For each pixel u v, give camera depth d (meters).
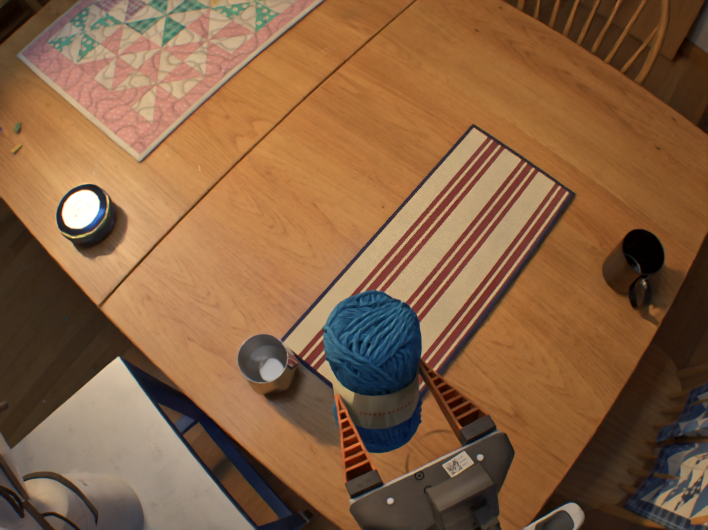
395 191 1.021
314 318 0.937
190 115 1.100
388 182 1.028
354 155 1.051
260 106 1.100
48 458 0.894
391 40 1.152
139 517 0.847
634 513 0.951
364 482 0.466
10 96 1.155
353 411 0.533
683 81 2.032
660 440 0.996
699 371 1.097
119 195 1.041
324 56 1.141
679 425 0.971
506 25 1.164
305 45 1.155
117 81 1.140
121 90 1.130
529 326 0.922
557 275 0.953
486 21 1.169
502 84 1.103
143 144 1.075
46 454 0.897
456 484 0.368
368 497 0.456
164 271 0.981
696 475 0.861
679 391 1.128
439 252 0.971
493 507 0.372
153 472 0.886
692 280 1.724
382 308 0.509
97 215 0.976
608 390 0.875
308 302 0.952
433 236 0.982
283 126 1.080
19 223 1.893
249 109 1.099
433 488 0.370
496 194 1.008
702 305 1.690
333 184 1.030
